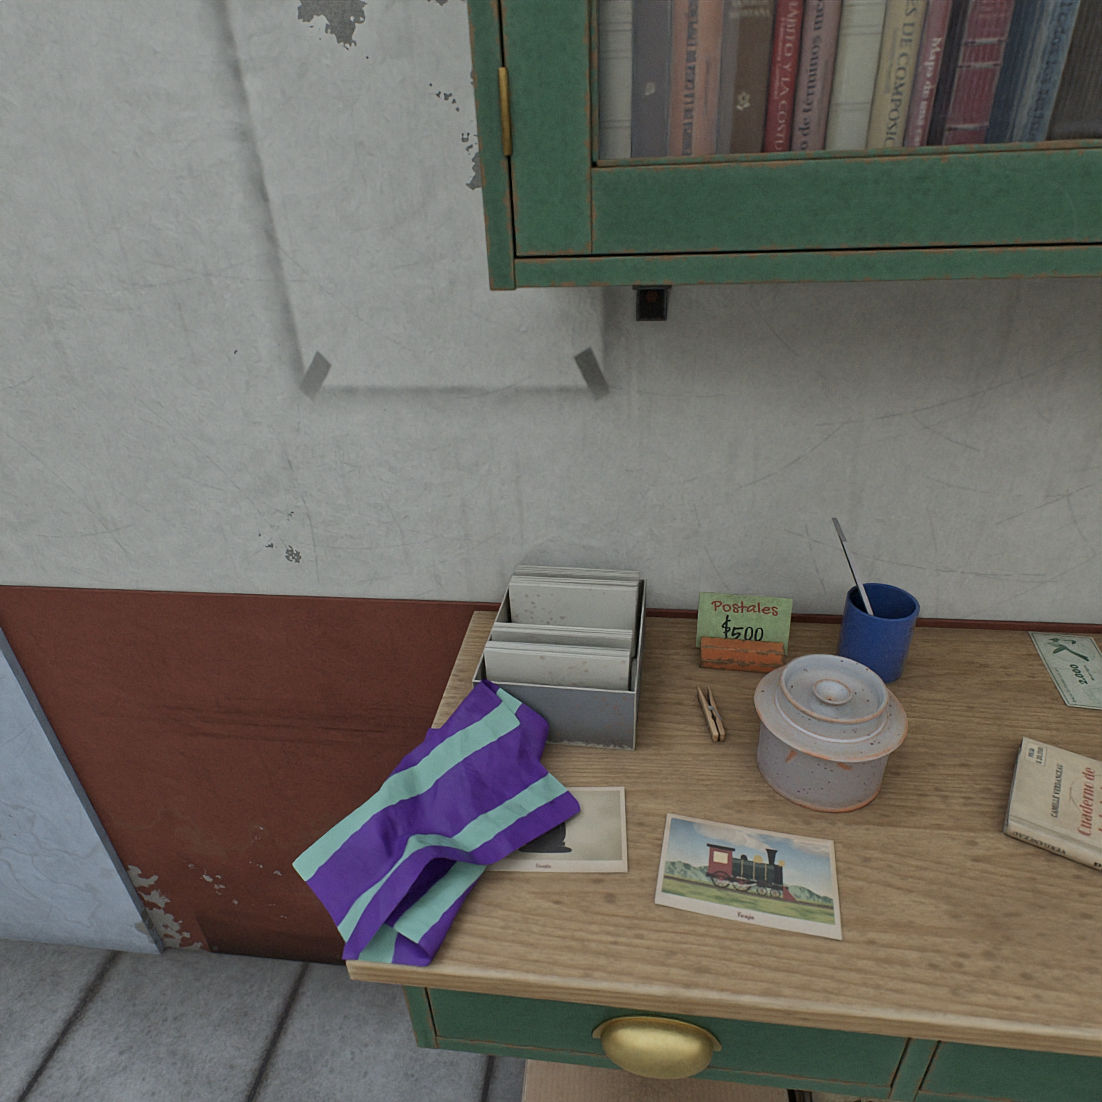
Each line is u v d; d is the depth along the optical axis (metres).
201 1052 1.343
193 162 0.751
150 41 0.701
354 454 0.897
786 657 0.875
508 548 0.938
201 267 0.804
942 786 0.702
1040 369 0.752
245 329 0.834
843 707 0.681
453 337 0.809
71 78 0.725
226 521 0.970
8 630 1.111
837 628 0.919
